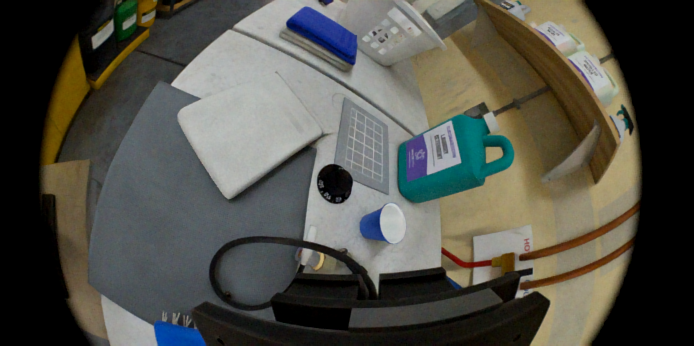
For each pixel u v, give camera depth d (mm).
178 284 127
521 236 336
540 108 346
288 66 311
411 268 348
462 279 451
